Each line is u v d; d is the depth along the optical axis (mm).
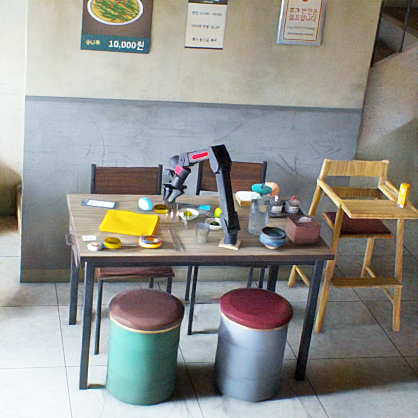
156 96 4891
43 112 4789
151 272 4468
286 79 5015
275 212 4612
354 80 5106
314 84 5063
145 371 4138
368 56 5066
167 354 4156
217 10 4773
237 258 4142
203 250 4140
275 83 5010
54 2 4578
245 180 4944
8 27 5502
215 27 4807
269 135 5125
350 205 4796
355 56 5049
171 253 4076
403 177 6523
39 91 4743
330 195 4907
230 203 4173
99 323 4505
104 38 4702
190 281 5140
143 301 4197
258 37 4883
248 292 4392
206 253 4115
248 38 4873
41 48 4656
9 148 5804
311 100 5098
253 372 4267
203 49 4844
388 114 5285
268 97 5034
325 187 4982
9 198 5939
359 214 4669
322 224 5434
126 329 4071
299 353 4507
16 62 5596
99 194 4615
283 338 4282
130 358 4118
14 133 5772
